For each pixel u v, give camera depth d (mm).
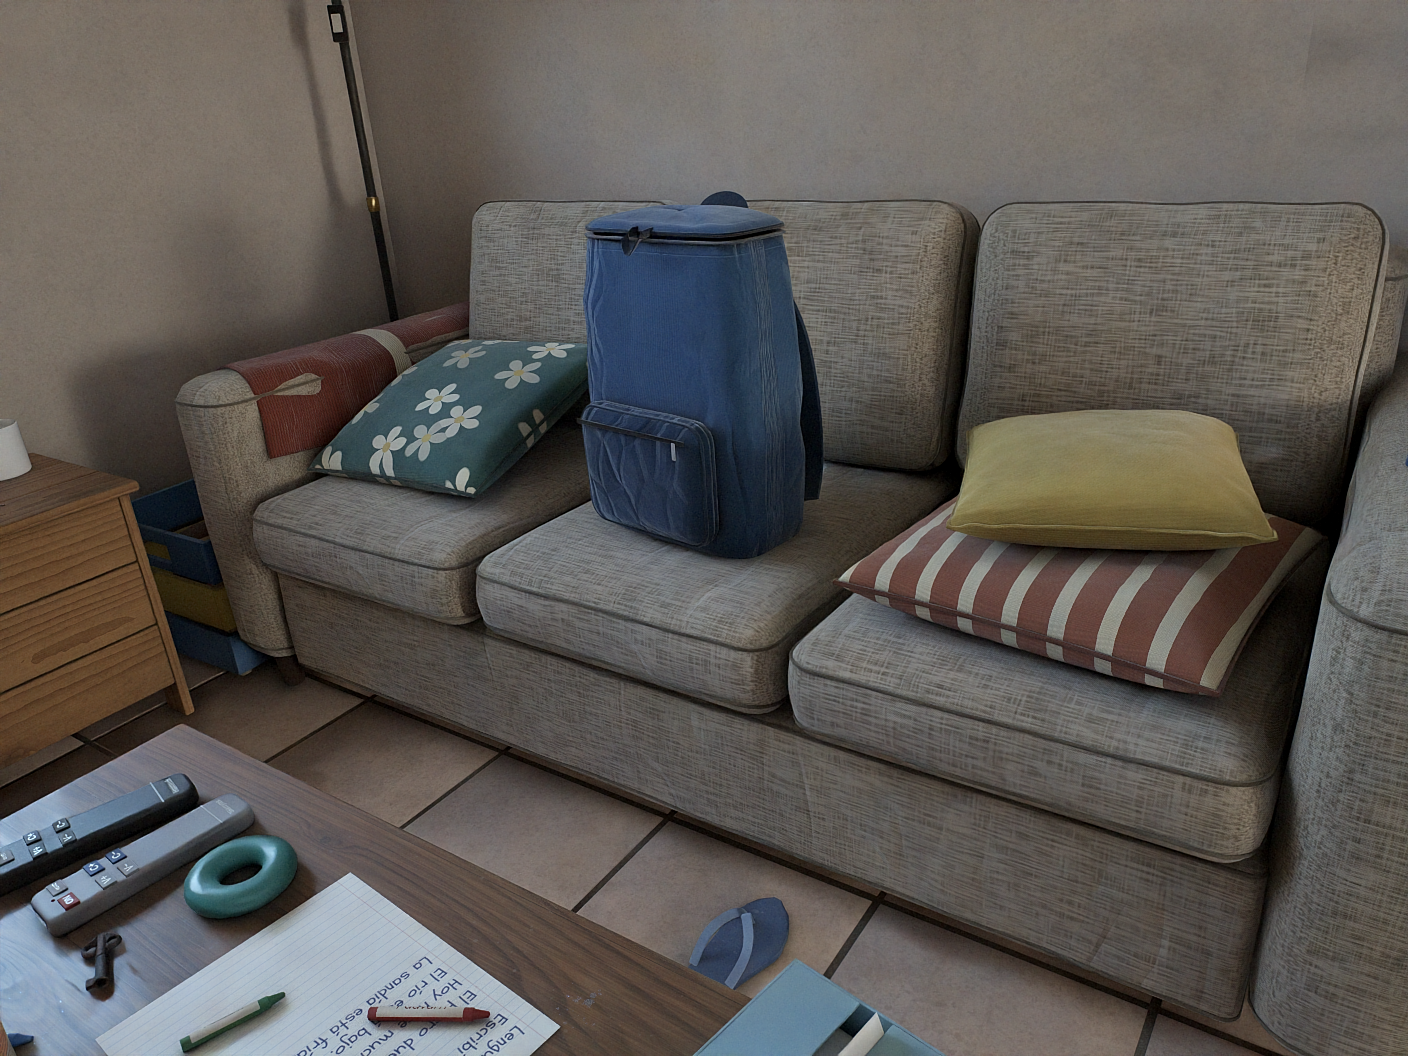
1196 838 933
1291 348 1213
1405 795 821
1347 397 1217
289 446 1719
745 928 1233
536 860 1440
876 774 1156
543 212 1841
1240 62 1439
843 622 1159
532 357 1711
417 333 1948
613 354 1333
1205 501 973
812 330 1557
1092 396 1346
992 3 1588
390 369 1876
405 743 1727
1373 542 874
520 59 2123
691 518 1281
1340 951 898
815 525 1403
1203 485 980
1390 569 816
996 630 1036
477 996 676
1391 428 1134
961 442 1469
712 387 1239
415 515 1544
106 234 1985
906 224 1465
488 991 679
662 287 1241
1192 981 1023
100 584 1680
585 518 1484
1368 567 833
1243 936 975
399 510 1567
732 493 1283
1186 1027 1126
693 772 1325
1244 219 1237
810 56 1779
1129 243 1293
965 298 1484
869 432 1532
